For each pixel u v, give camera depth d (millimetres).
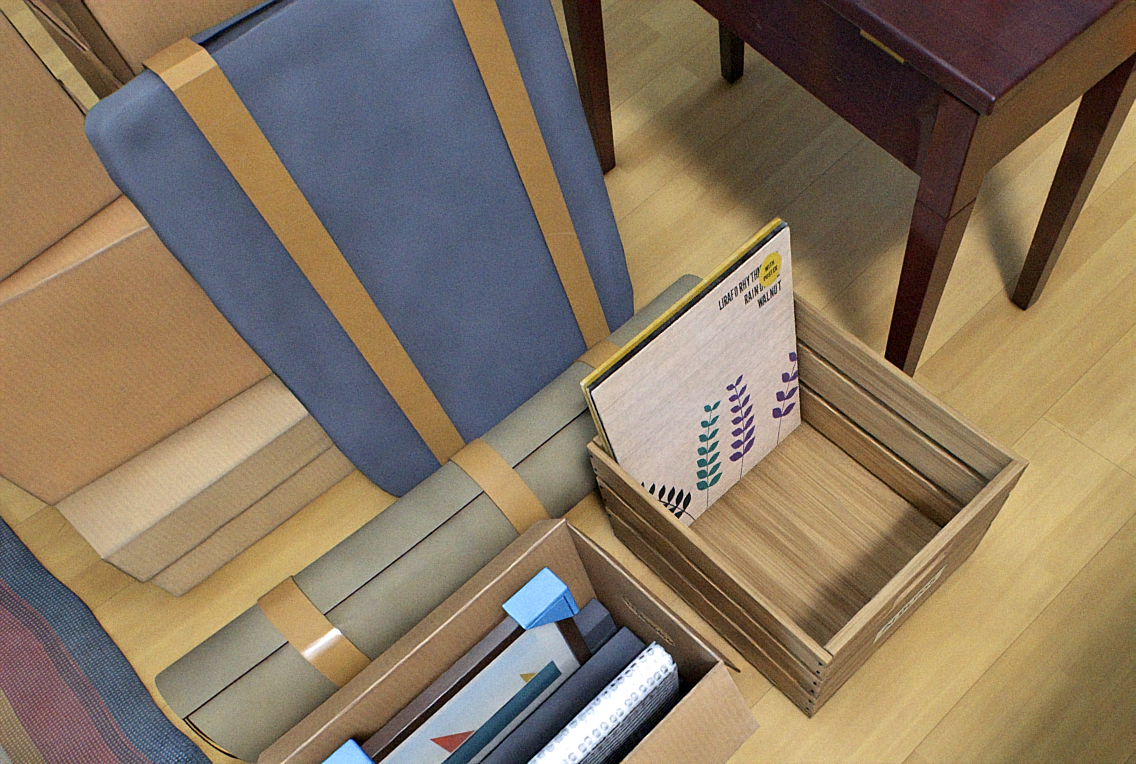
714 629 1106
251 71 802
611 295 1233
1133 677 1057
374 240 954
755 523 1142
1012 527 1145
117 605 1157
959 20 797
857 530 1130
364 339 1000
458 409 1152
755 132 1454
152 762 1060
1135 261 1307
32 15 1614
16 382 930
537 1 946
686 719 797
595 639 1053
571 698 987
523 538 934
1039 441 1196
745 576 1111
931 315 1033
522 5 938
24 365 924
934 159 849
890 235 1355
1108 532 1136
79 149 873
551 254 1115
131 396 1017
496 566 899
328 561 1011
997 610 1099
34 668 1117
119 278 925
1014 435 1202
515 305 1125
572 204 1107
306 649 970
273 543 1185
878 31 811
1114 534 1134
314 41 822
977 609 1101
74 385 969
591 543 862
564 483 1083
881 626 947
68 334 930
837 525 1135
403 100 899
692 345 925
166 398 1046
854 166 1414
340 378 1013
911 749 1032
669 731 788
